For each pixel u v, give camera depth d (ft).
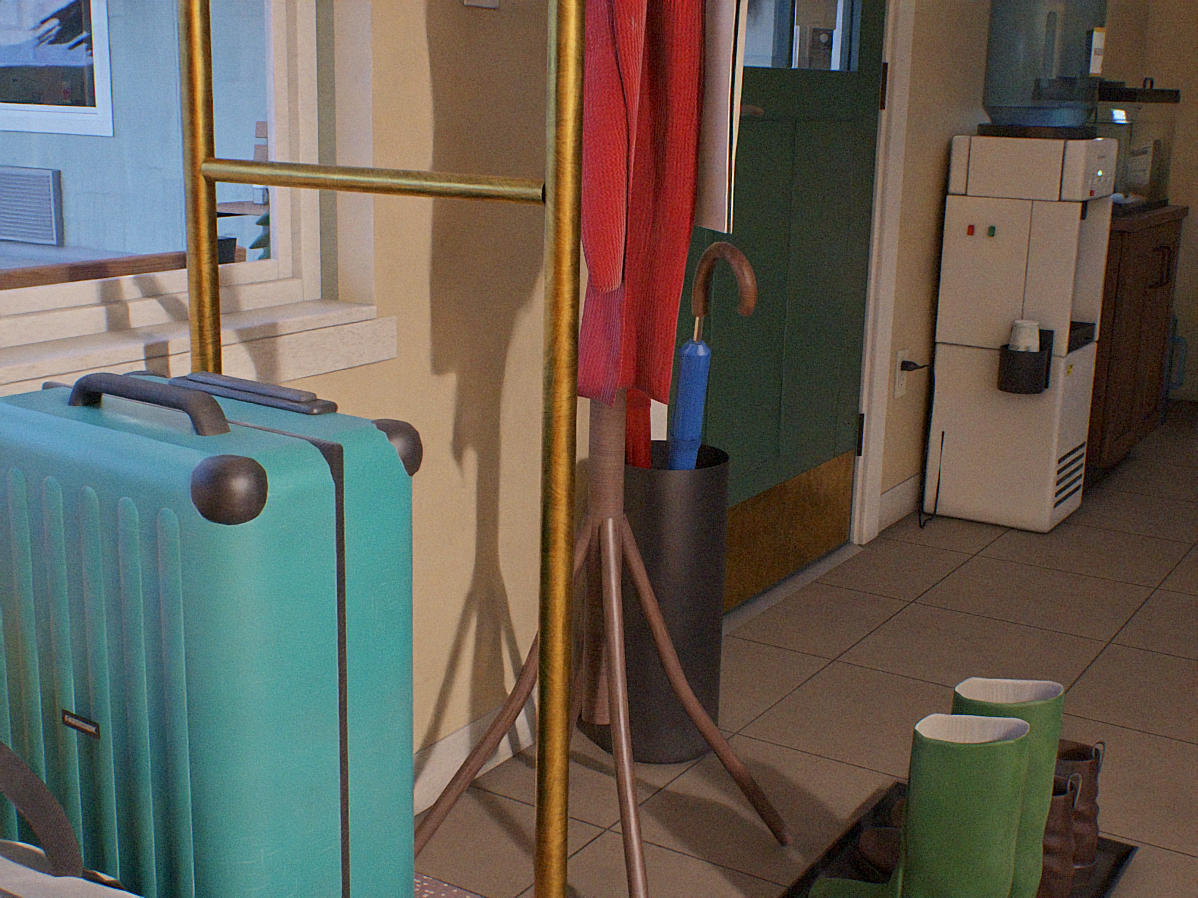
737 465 9.793
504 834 7.128
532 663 6.529
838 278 10.744
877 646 9.647
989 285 12.026
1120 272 12.737
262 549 3.681
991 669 9.310
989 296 12.043
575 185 4.268
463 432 7.203
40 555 4.058
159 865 3.986
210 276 5.099
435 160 6.728
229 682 3.730
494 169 7.108
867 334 11.337
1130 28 16.561
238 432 3.936
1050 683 5.857
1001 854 5.423
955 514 12.536
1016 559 11.514
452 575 7.297
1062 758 6.852
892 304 11.546
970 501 12.446
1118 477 14.055
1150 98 13.005
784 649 9.557
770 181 9.598
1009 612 10.337
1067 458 12.352
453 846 7.005
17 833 4.378
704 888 6.693
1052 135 11.669
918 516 12.609
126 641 3.881
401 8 6.389
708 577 7.747
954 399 12.356
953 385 12.338
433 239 6.798
